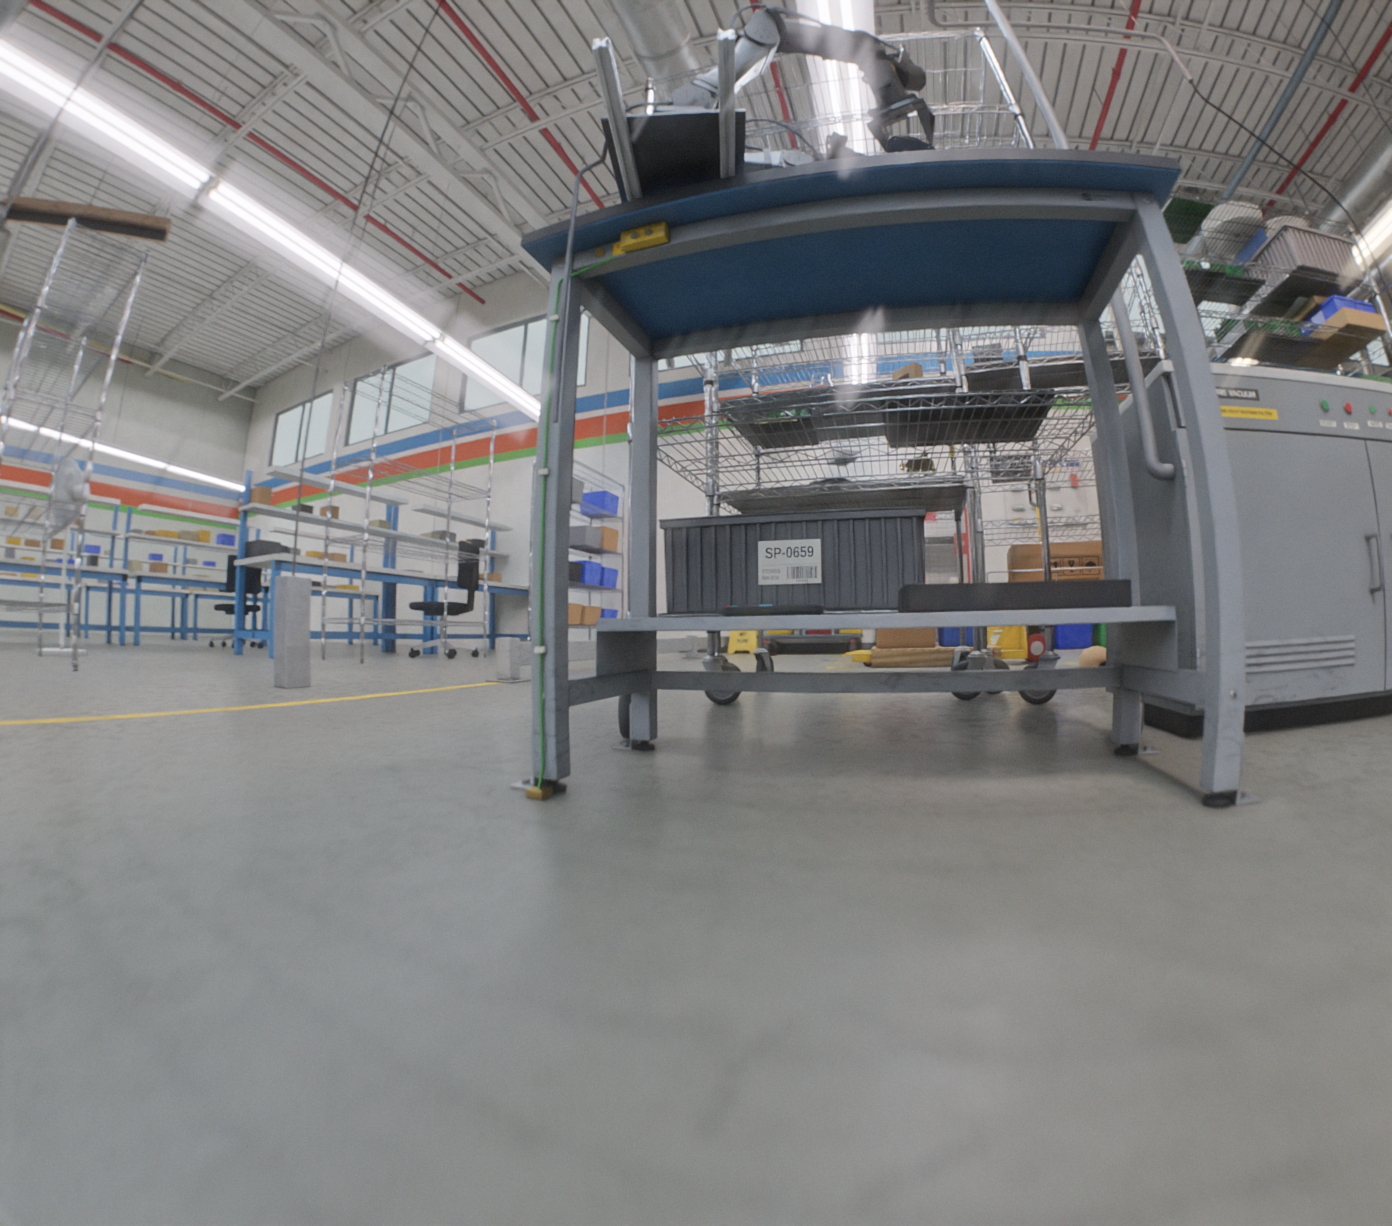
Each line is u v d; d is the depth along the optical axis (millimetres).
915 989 292
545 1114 193
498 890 445
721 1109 203
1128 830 486
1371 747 505
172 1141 105
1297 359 1534
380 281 7227
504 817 647
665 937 380
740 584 1204
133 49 2009
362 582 3041
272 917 327
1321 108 2207
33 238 3435
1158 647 665
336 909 364
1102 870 409
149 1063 141
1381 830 282
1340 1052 107
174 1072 144
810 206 688
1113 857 430
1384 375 1294
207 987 221
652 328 1074
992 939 337
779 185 659
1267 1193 66
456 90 4040
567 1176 156
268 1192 104
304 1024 220
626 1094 213
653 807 714
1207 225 1635
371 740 1045
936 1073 212
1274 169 3343
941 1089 199
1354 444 668
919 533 1104
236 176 4286
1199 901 308
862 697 1879
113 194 3608
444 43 3420
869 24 1601
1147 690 702
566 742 788
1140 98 3381
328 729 1117
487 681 2482
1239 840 386
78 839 335
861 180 635
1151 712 1016
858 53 775
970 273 823
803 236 773
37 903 213
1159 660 661
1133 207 536
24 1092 73
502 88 4133
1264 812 429
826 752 1035
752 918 409
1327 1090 92
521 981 309
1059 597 689
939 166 586
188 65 2545
